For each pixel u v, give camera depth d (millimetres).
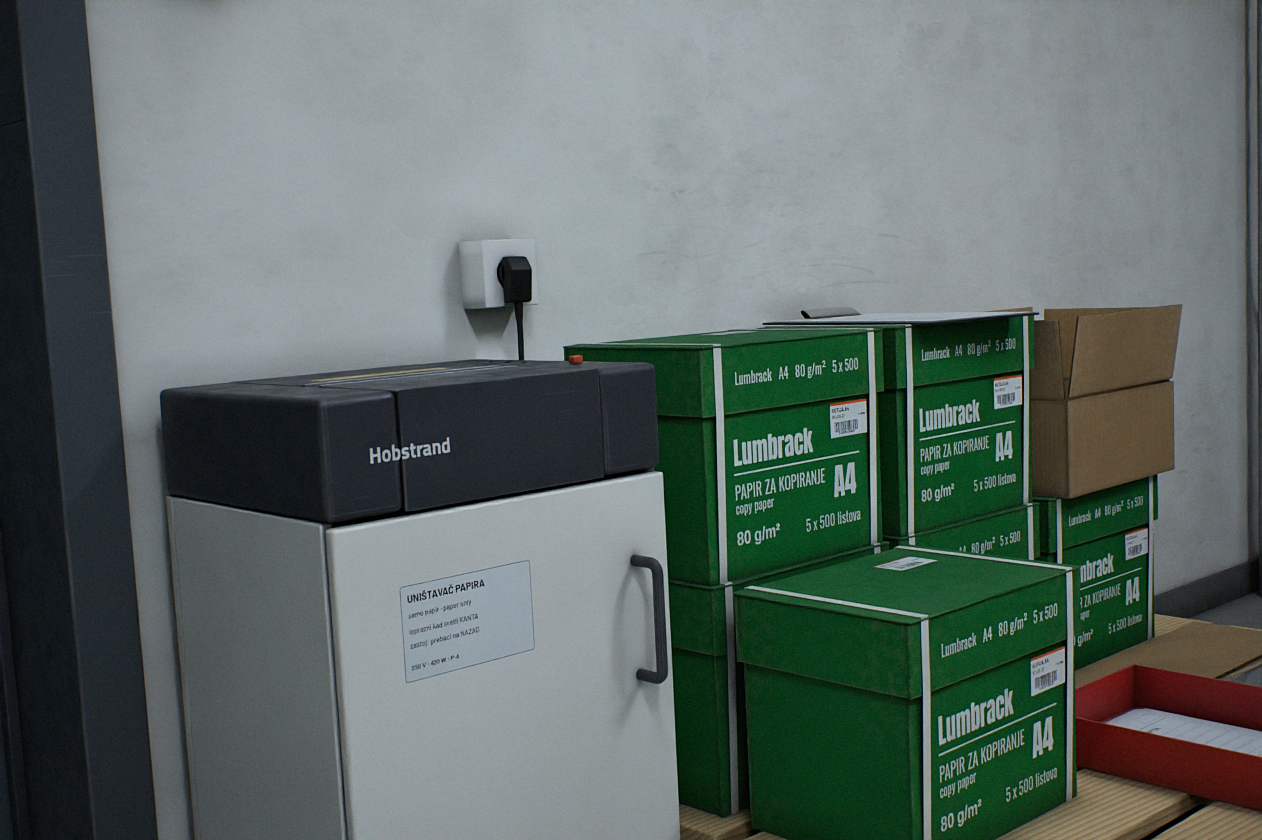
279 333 1611
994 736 1571
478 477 1367
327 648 1283
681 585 1683
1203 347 3036
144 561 1519
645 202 1967
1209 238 3032
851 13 2235
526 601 1406
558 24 1853
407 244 1717
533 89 1831
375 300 1691
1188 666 2163
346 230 1661
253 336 1590
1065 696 1666
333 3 1637
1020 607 1583
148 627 1525
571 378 1437
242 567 1388
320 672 1297
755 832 1679
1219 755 1650
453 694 1354
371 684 1294
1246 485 3196
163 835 1547
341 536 1266
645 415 1506
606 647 1479
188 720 1517
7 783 1636
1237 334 3135
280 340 1612
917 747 1475
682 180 2012
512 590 1394
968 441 1982
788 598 1574
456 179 1760
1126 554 2272
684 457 1663
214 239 1555
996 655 1556
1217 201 3048
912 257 2364
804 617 1548
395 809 1317
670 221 2000
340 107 1649
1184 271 2967
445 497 1343
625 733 1502
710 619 1654
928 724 1477
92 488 1466
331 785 1305
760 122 2111
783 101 2141
